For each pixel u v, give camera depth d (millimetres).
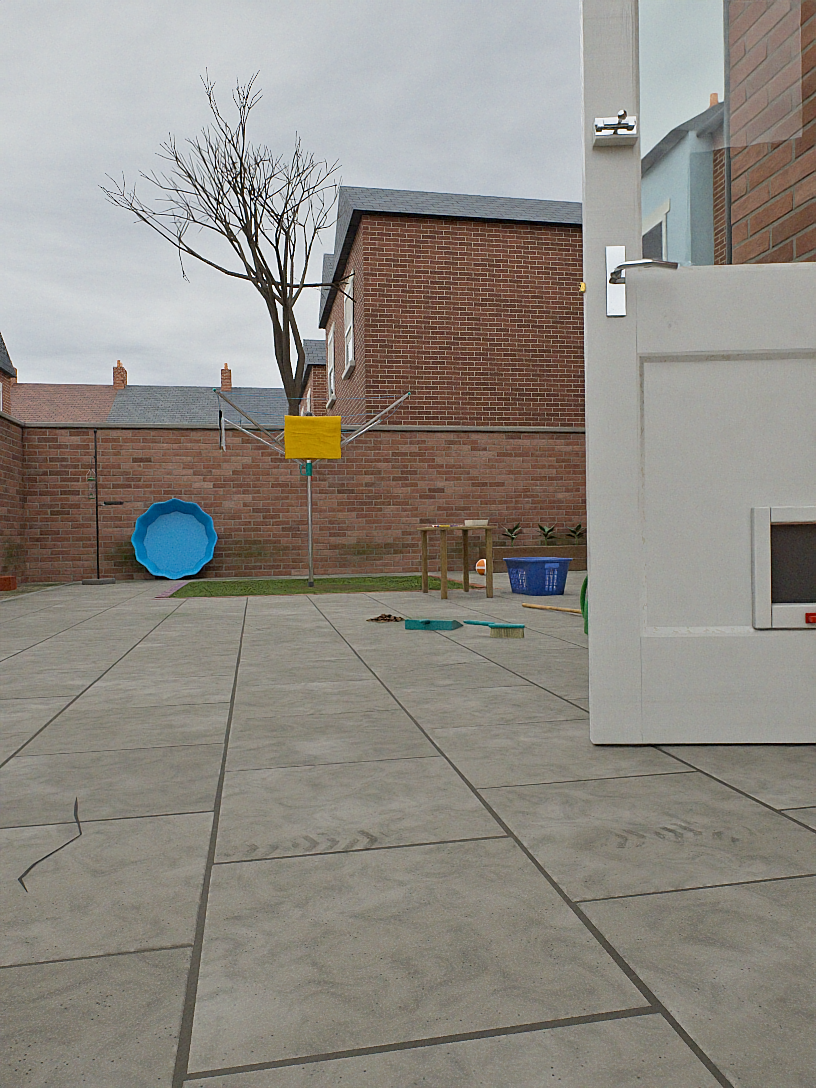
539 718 1993
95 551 9057
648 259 1633
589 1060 701
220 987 825
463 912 979
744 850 1153
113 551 9098
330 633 3797
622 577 1707
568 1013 771
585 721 1953
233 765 1625
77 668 2892
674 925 935
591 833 1226
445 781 1497
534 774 1533
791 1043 717
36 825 1307
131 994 813
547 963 861
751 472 1707
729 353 1693
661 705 1707
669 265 1633
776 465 1704
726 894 1012
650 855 1140
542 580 5818
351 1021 764
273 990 818
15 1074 694
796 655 1692
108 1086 677
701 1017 758
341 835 1238
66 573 8999
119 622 4472
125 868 1124
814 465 1700
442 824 1278
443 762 1621
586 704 2144
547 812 1321
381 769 1579
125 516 9119
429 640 3497
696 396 1710
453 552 9884
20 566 8730
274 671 2751
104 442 9066
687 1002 782
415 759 1645
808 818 1272
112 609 5304
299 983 830
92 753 1733
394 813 1331
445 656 3026
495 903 1001
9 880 1091
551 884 1056
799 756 1622
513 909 985
